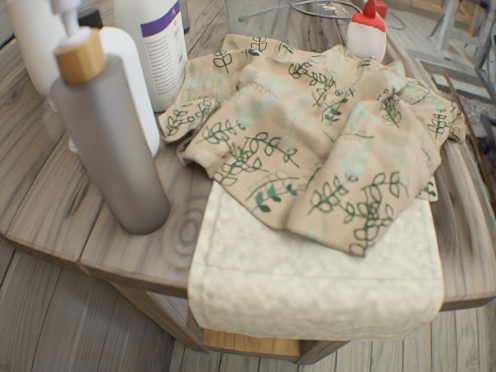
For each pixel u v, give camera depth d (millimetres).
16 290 283
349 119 264
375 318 202
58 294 378
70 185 284
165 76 314
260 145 291
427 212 244
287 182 269
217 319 229
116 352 550
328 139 282
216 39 494
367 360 896
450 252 220
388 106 299
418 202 252
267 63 337
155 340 786
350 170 230
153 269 225
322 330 222
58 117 321
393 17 3235
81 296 442
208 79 355
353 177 230
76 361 397
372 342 940
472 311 943
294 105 285
